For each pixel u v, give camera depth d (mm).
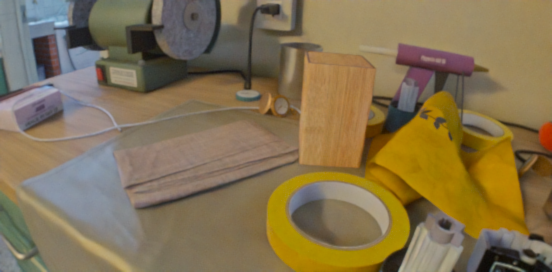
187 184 264
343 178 263
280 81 520
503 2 399
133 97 497
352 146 303
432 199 226
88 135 356
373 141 371
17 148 318
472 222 225
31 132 361
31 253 323
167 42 451
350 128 295
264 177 294
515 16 398
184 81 589
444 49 473
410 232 226
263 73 642
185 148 320
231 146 331
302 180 259
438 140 265
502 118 467
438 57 403
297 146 355
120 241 200
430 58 408
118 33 500
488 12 417
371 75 271
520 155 354
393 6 484
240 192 271
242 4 600
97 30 521
